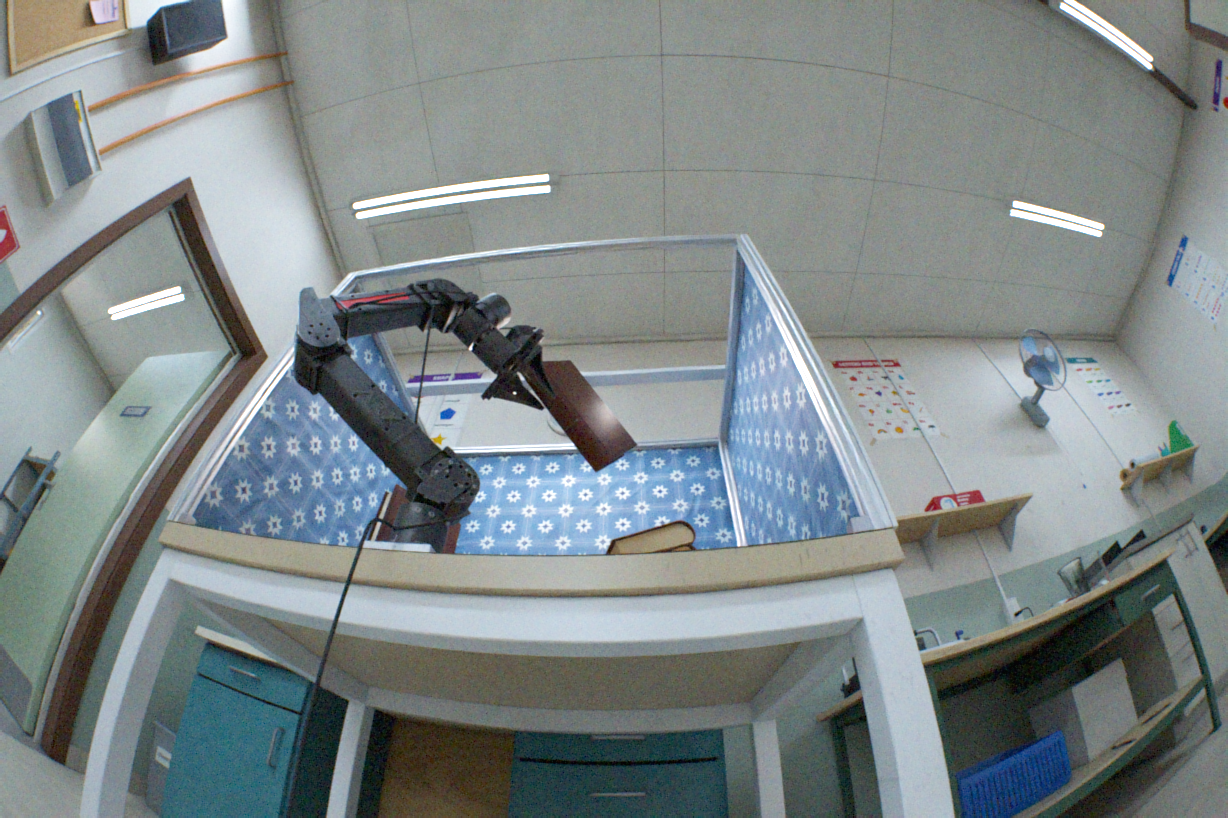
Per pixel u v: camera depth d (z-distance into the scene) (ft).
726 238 2.828
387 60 5.960
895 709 0.833
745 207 7.784
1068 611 2.474
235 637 4.805
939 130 6.378
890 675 0.904
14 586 2.175
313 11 5.138
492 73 6.274
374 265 8.558
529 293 9.050
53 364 7.062
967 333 9.202
